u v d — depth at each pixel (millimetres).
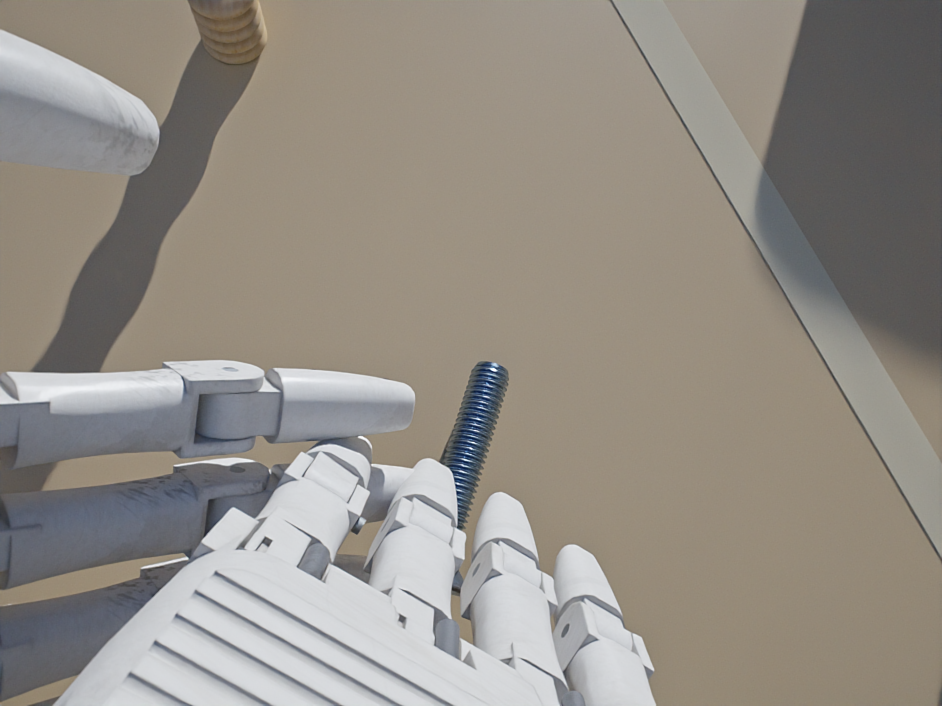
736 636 228
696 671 225
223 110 245
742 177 264
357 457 150
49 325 224
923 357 257
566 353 242
